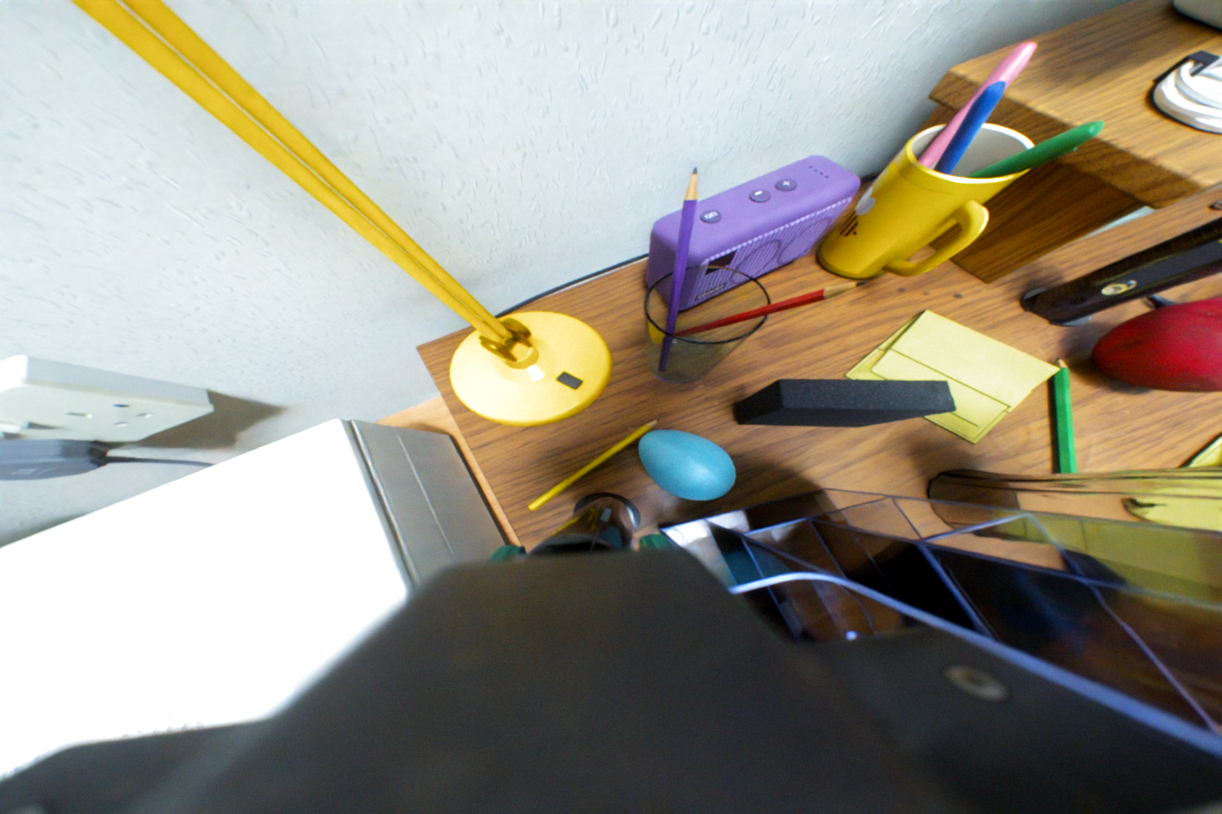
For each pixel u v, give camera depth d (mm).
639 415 240
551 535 98
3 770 166
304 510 200
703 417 235
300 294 212
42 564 203
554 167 198
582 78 160
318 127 140
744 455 224
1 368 177
